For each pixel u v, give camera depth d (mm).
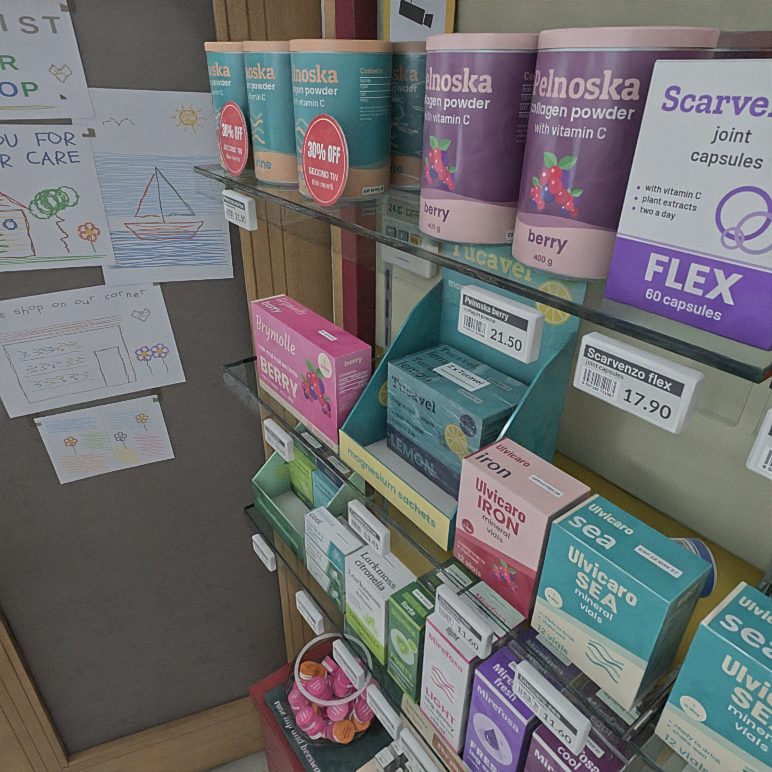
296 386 749
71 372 1018
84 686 1383
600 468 678
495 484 480
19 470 1072
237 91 675
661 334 303
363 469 662
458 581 537
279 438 763
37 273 926
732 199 278
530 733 569
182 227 965
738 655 345
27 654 1280
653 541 420
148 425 1116
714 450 560
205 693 1544
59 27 793
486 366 652
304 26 876
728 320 295
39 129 837
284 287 1061
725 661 354
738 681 351
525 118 397
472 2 633
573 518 440
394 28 728
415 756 703
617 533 426
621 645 417
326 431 715
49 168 863
